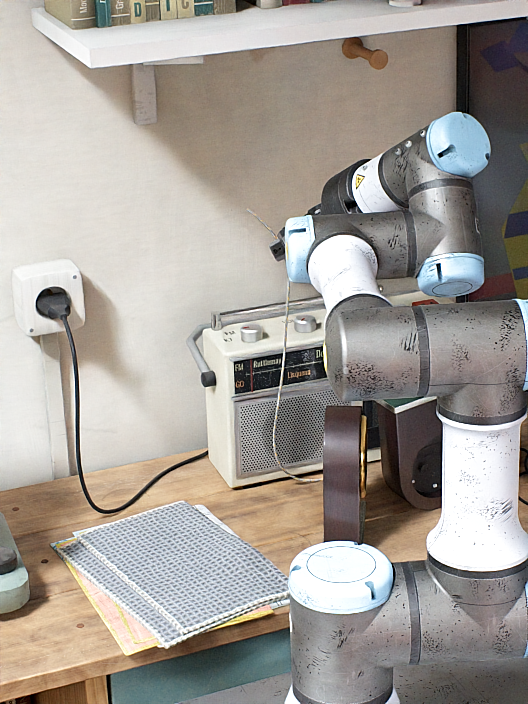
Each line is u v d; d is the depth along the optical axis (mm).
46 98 1696
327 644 1330
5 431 1823
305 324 1780
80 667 1513
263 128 1808
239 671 1607
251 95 1787
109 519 1763
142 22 1559
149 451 1907
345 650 1329
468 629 1333
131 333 1839
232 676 1606
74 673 1512
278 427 1797
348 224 1446
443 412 1295
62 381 1827
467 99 1883
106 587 1620
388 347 1248
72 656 1522
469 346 1252
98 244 1782
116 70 1715
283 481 1834
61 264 1754
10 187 1717
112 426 1875
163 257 1819
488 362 1255
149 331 1847
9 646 1540
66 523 1758
